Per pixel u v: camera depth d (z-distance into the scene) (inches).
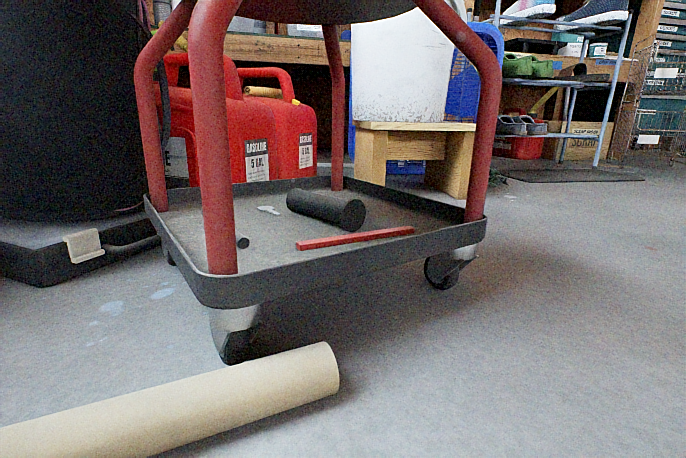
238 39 54.71
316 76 80.31
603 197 42.39
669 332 15.87
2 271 19.07
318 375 10.97
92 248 19.50
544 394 12.15
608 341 15.12
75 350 13.74
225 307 10.72
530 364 13.60
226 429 10.09
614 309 17.66
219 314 11.12
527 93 95.69
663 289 19.87
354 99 39.70
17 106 17.43
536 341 15.00
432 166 45.90
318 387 10.96
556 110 95.32
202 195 10.01
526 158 76.59
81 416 8.83
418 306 17.48
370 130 37.16
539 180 50.55
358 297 18.18
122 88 19.89
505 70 55.13
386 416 11.12
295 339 14.73
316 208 18.65
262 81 79.33
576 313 17.22
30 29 16.70
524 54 66.52
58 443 8.34
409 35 34.21
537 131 57.28
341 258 12.44
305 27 56.95
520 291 19.23
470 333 15.43
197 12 8.84
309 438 10.30
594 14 57.24
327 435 10.41
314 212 18.90
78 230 21.67
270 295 11.23
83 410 9.01
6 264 18.71
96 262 20.31
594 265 22.85
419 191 43.11
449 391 12.18
